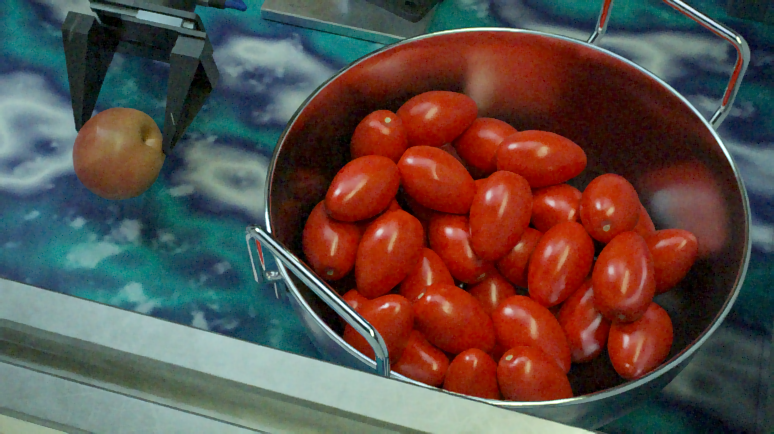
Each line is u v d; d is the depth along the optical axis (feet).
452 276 3.014
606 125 3.182
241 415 0.991
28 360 1.023
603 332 2.854
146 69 3.844
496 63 3.176
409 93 3.192
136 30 3.228
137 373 1.012
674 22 4.022
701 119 2.885
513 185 2.890
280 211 2.884
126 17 3.180
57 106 3.732
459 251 2.957
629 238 2.793
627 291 2.704
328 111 3.023
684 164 3.013
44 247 3.374
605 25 3.040
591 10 4.056
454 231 2.976
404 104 3.128
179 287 3.290
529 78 3.199
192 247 3.380
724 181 2.839
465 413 0.962
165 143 3.242
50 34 3.946
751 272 3.348
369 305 2.763
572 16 4.035
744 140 3.675
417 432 0.953
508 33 3.088
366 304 2.782
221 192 3.513
